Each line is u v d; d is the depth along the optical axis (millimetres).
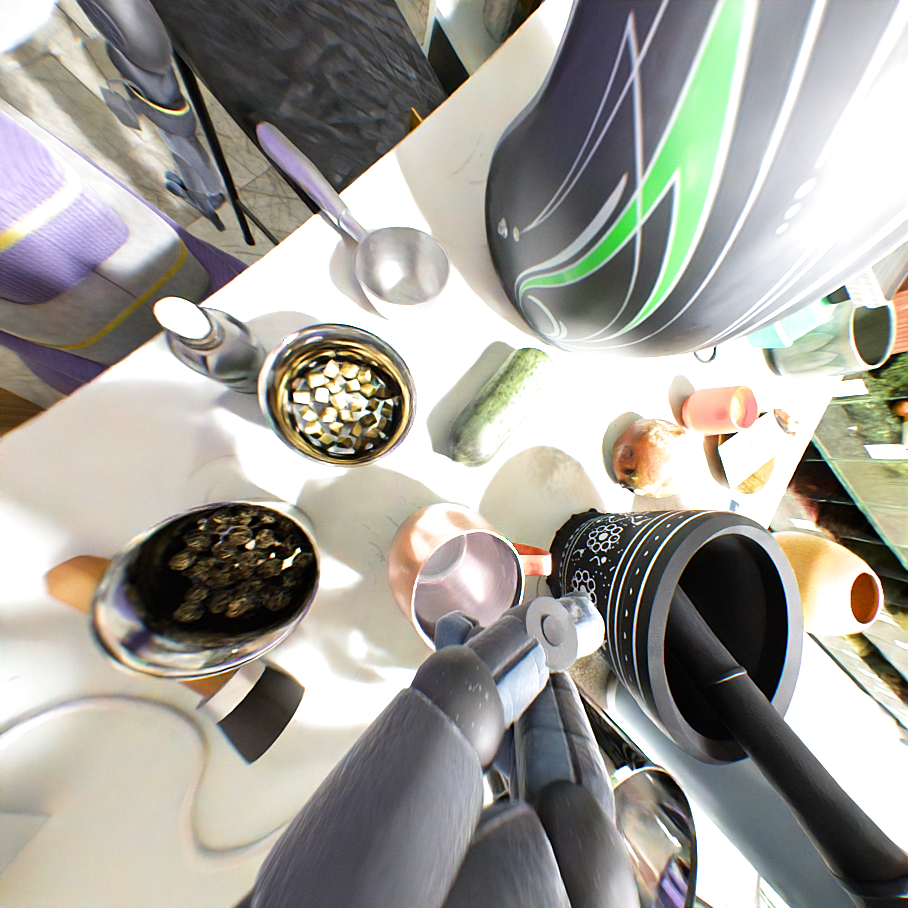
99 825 211
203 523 222
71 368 554
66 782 205
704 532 221
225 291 229
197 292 604
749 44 131
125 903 217
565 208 195
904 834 2763
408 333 282
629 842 199
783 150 141
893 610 1750
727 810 263
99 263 480
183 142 503
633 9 146
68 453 200
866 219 158
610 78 157
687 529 224
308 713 252
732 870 1999
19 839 193
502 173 240
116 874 215
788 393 536
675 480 353
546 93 183
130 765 214
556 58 173
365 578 267
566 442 355
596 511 358
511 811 58
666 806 190
